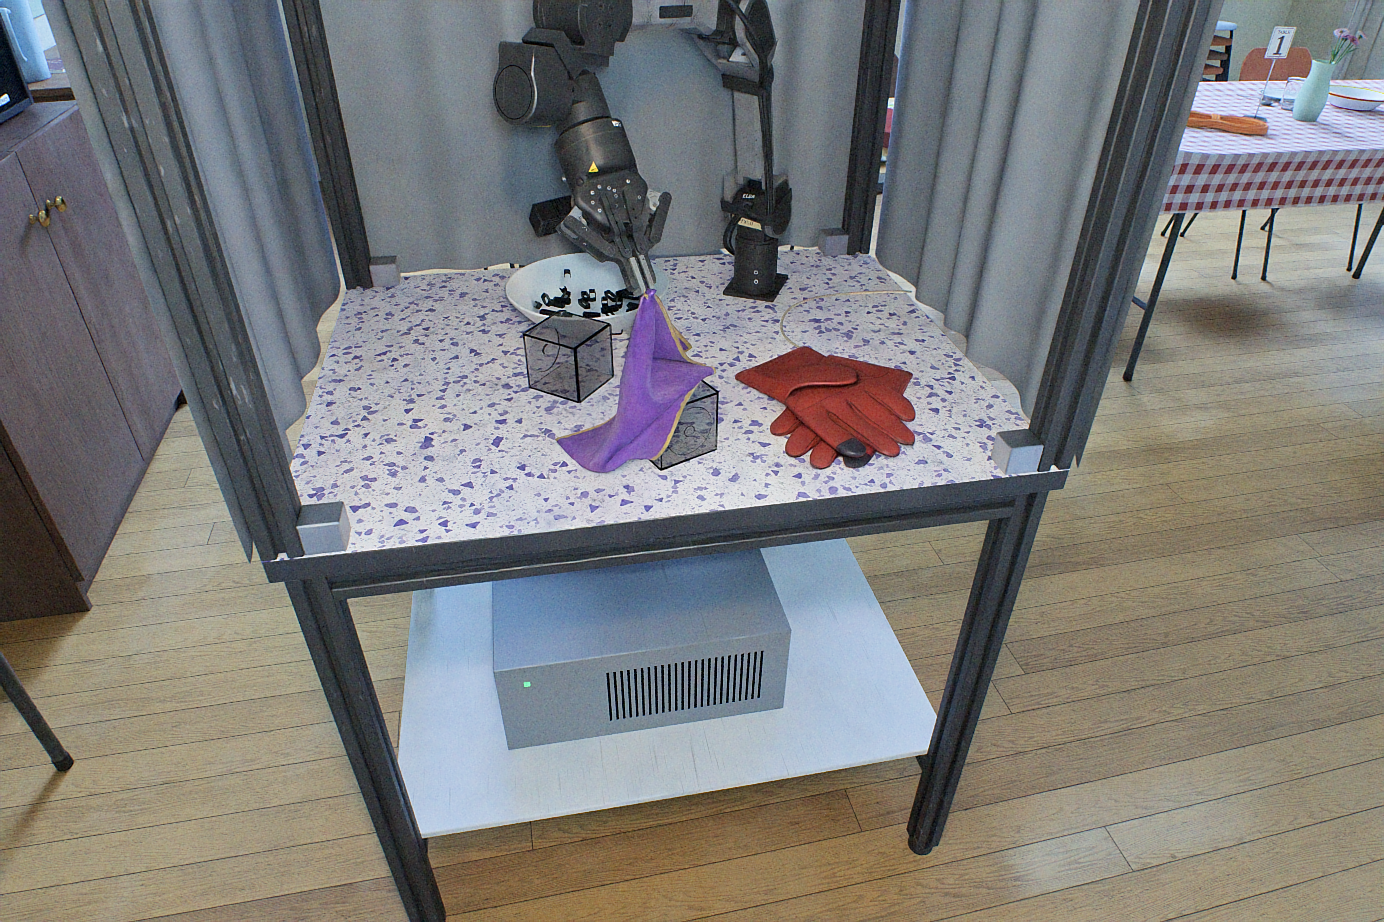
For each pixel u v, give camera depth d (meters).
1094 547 2.069
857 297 1.331
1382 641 1.823
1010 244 1.062
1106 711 1.670
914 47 1.237
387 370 1.130
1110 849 1.434
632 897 1.362
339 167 1.229
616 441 0.905
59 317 1.826
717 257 1.454
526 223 1.375
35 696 1.660
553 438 1.004
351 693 0.959
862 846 1.438
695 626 1.282
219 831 1.439
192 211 0.635
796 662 1.461
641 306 0.904
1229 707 1.678
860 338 1.219
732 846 1.436
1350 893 1.367
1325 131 2.510
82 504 1.835
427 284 1.353
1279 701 1.690
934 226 1.249
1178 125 0.767
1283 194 2.344
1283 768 1.563
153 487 2.215
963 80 1.128
